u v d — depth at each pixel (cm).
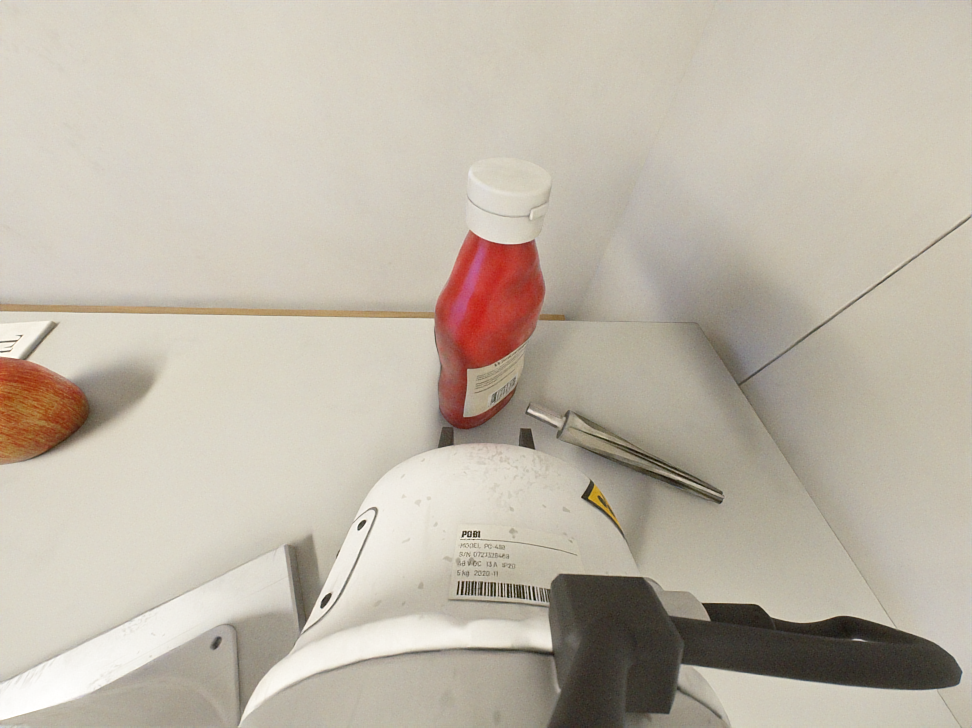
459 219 62.8
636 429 29.7
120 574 20.1
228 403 27.9
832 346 28.3
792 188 31.7
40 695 15.8
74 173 52.5
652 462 26.1
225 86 44.9
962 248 21.1
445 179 56.6
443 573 5.4
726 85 39.5
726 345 39.3
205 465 24.6
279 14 39.7
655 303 53.1
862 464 26.2
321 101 46.8
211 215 59.4
